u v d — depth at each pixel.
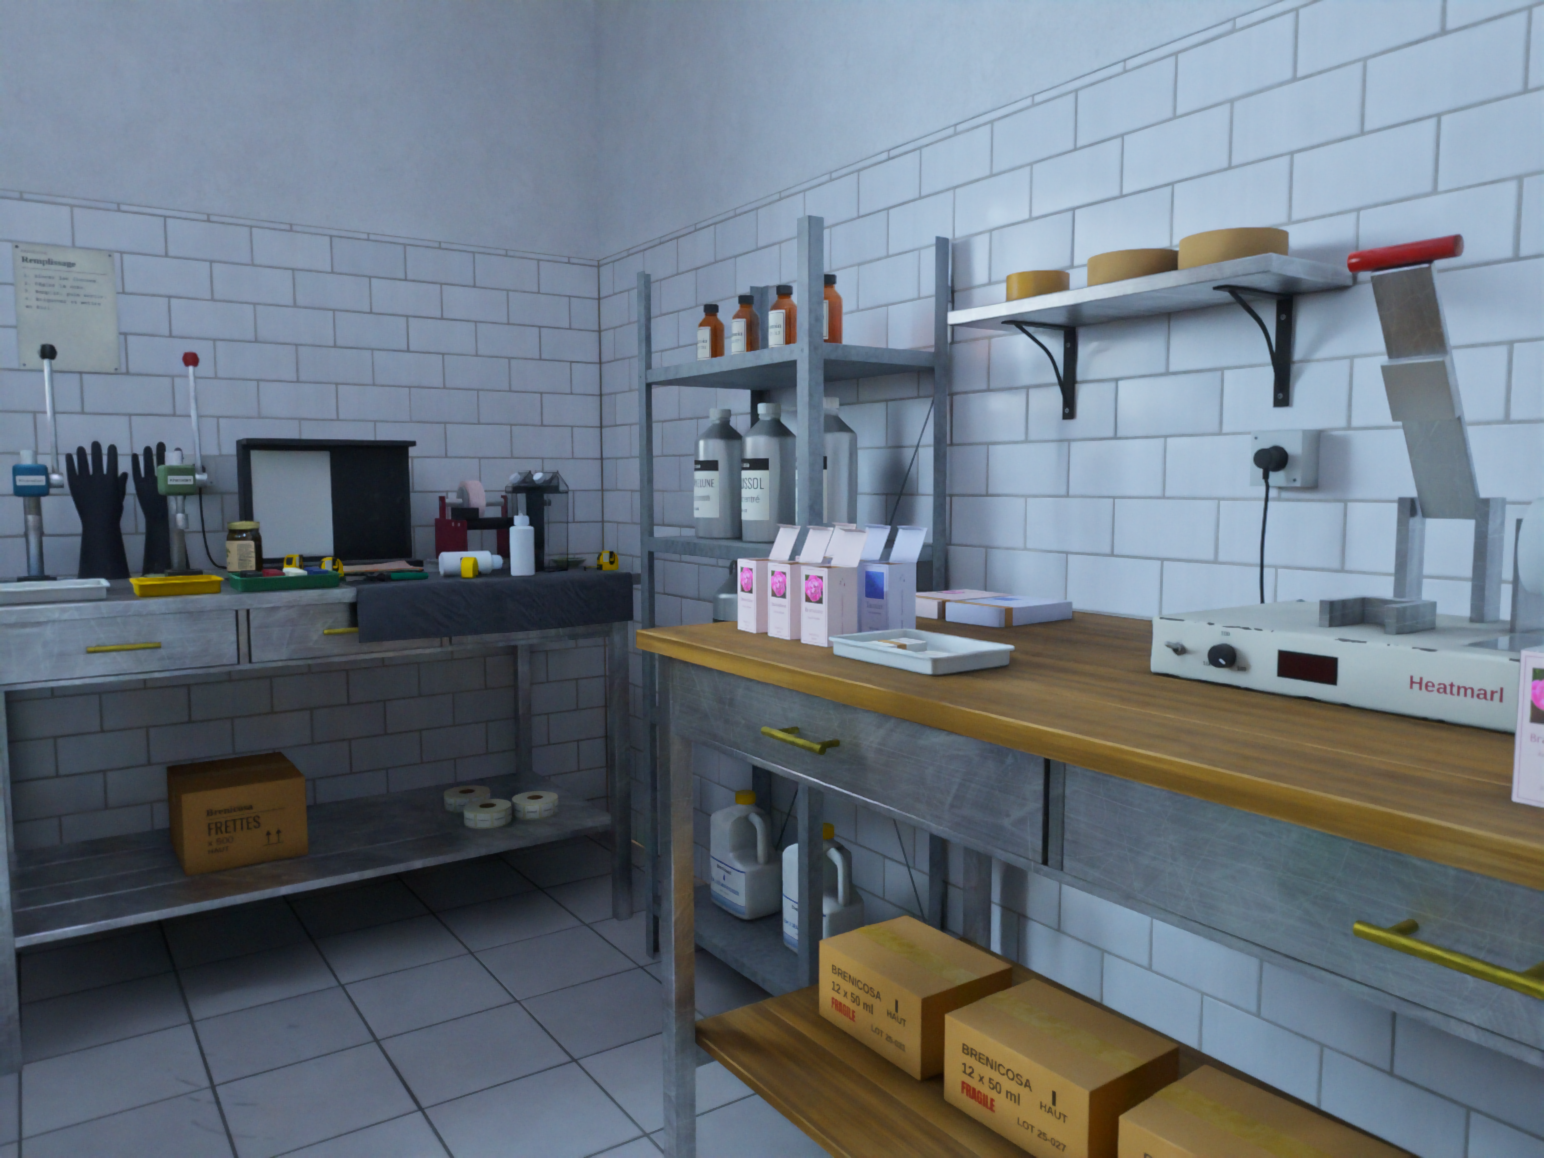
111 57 2.707
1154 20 1.770
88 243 2.709
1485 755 0.926
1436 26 1.426
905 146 2.270
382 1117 1.973
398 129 3.099
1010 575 2.092
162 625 2.213
